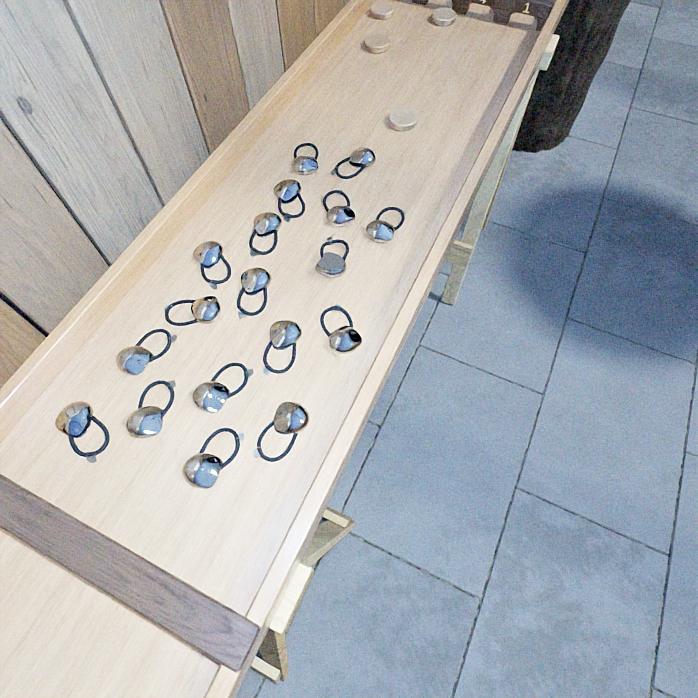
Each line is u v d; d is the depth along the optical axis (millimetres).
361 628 1106
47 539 460
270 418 570
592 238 1668
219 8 698
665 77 2115
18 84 483
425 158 788
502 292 1562
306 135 820
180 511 520
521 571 1159
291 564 459
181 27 647
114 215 666
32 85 496
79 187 596
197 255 678
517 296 1553
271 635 588
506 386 1398
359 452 1308
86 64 542
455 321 1510
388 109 852
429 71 906
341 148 803
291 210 735
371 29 979
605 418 1347
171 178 743
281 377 597
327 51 923
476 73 901
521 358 1443
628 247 1647
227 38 738
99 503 525
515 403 1372
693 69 2141
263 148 805
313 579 1158
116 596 436
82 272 652
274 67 885
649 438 1317
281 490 529
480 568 1164
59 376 601
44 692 442
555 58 1565
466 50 938
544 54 961
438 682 1054
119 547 457
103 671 450
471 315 1520
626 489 1251
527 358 1443
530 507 1232
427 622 1111
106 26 546
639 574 1153
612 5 1438
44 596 481
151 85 638
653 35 2278
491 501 1240
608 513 1223
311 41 969
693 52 2205
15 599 480
